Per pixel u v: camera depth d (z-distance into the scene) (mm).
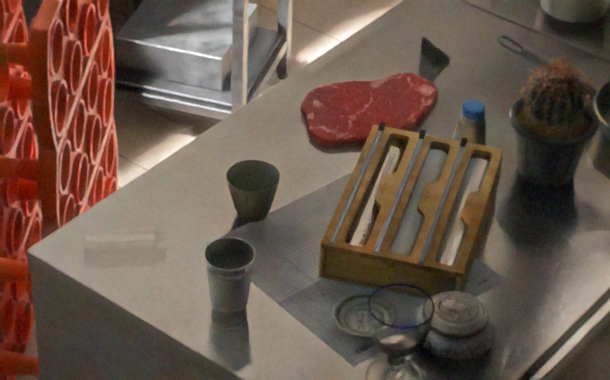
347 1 4877
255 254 2544
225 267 2435
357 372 2341
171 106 4203
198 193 2664
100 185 3399
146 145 4258
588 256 2568
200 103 4184
